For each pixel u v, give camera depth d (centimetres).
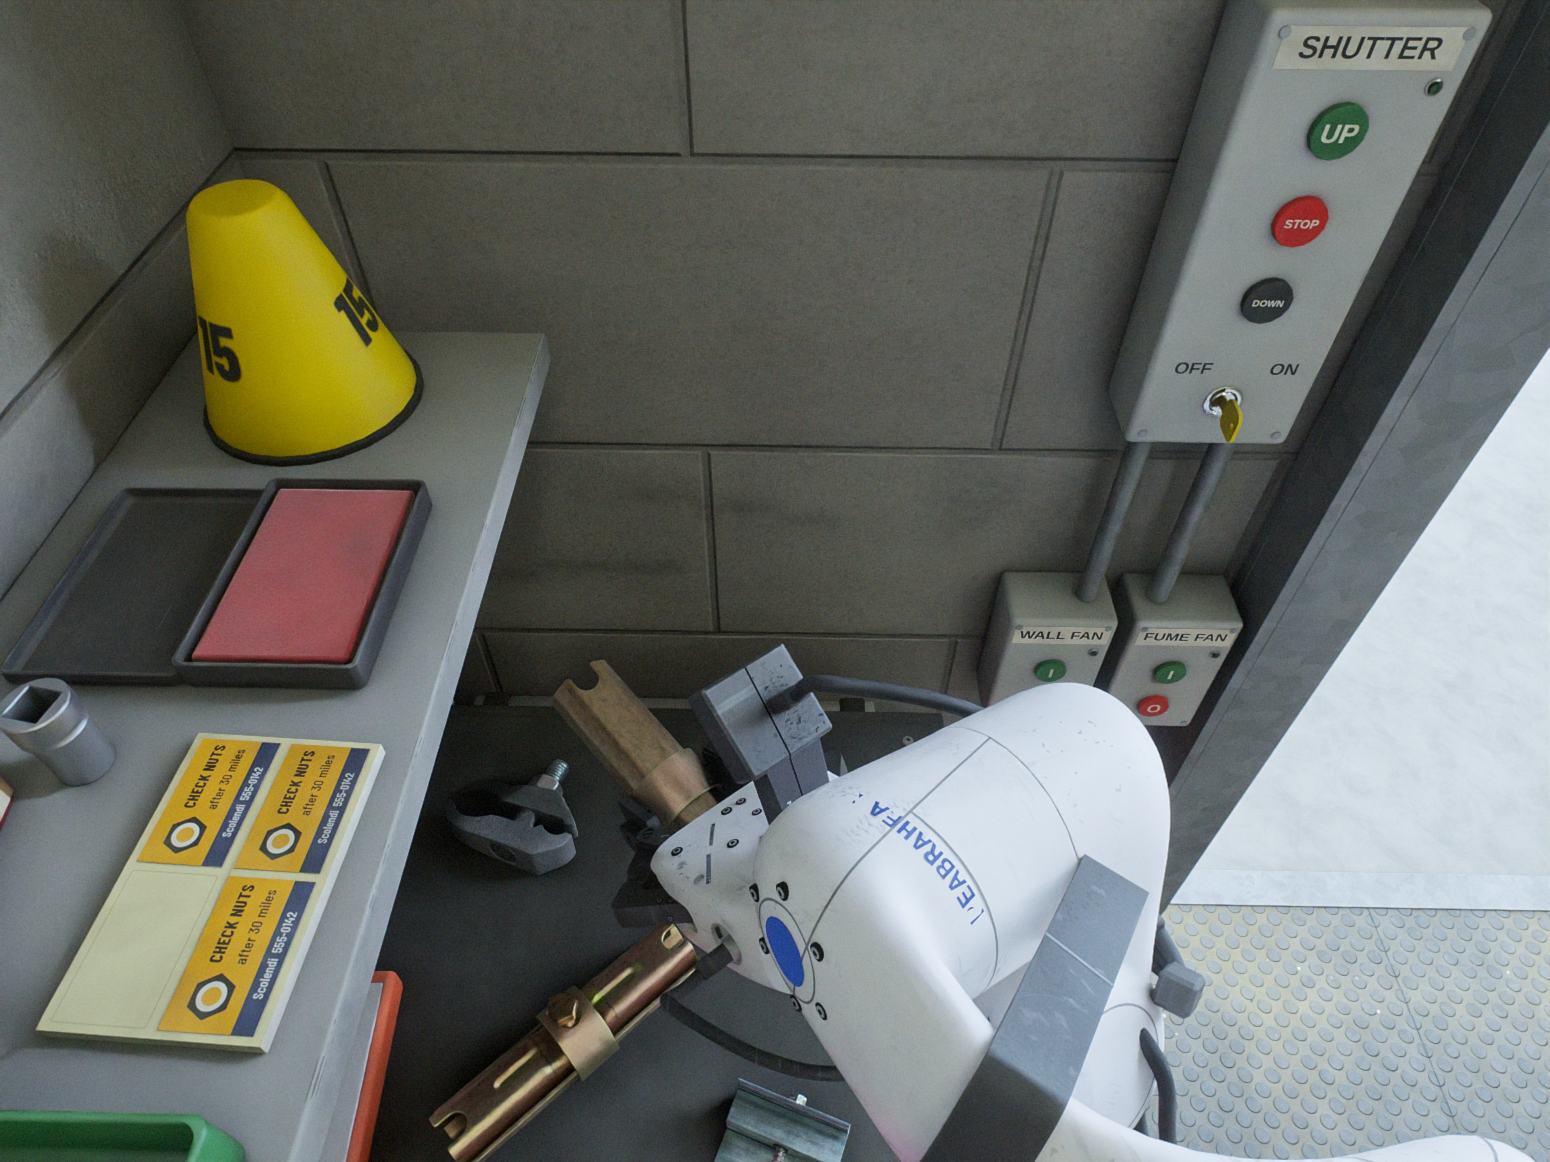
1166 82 56.3
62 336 46.0
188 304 55.7
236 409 47.5
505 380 53.3
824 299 67.0
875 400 73.1
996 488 79.3
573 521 82.8
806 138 59.0
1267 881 172.6
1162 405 65.4
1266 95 50.9
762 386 72.3
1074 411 73.5
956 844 27.5
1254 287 58.6
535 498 80.9
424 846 73.0
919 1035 24.1
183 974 31.1
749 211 62.4
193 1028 30.0
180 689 39.4
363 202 62.5
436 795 75.9
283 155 60.3
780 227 63.2
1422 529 73.0
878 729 80.2
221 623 39.9
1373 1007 158.4
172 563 43.6
